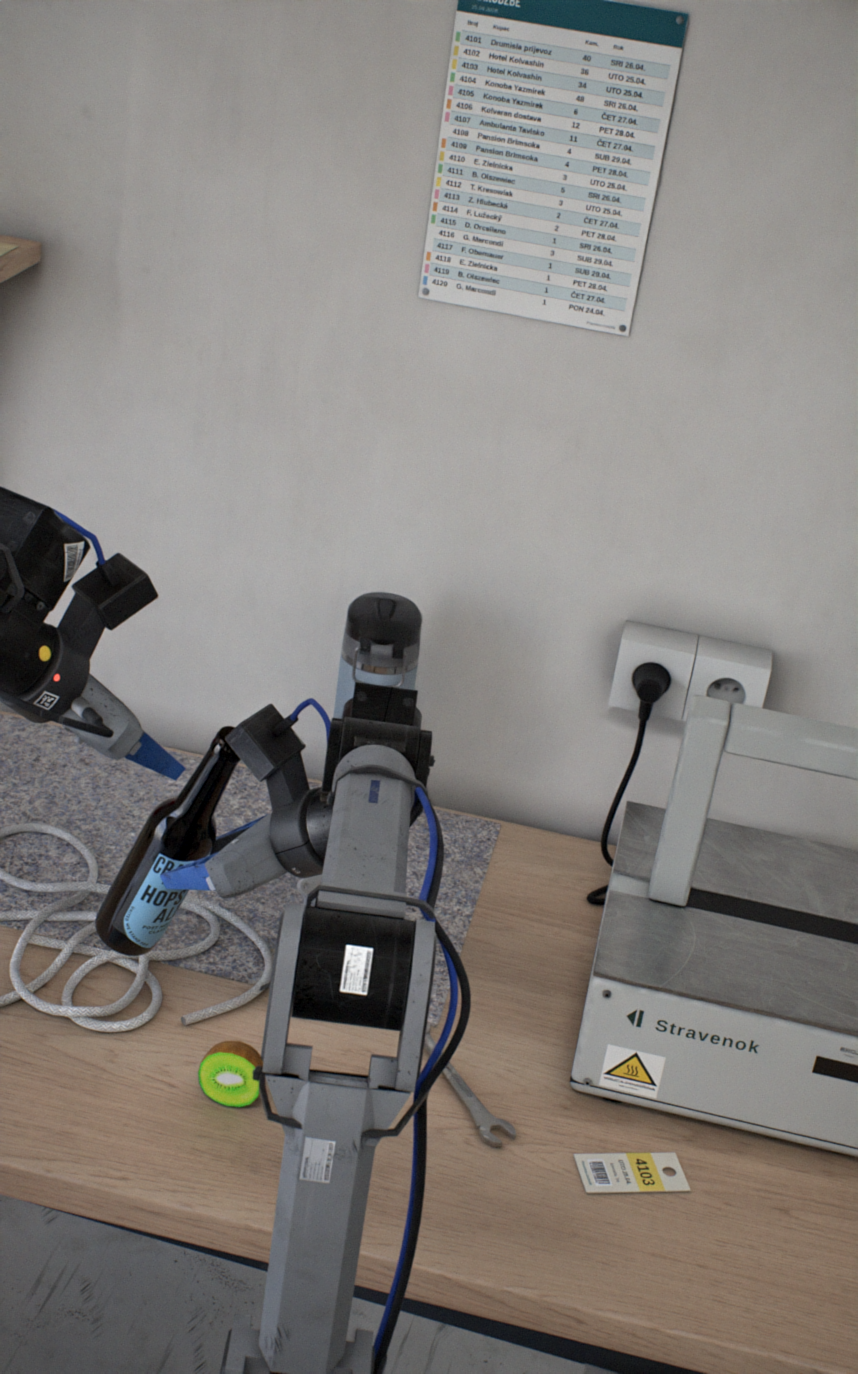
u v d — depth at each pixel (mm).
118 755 1212
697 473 1781
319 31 1674
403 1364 1242
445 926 1775
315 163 1726
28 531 1155
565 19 1624
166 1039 1566
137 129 1746
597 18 1618
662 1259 1410
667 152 1658
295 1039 1590
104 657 2003
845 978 1542
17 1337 1218
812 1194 1500
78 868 1779
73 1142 1437
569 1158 1500
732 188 1661
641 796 1945
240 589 1934
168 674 1996
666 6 1606
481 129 1679
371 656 1793
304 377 1819
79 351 1855
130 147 1755
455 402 1799
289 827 1295
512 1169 1478
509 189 1697
